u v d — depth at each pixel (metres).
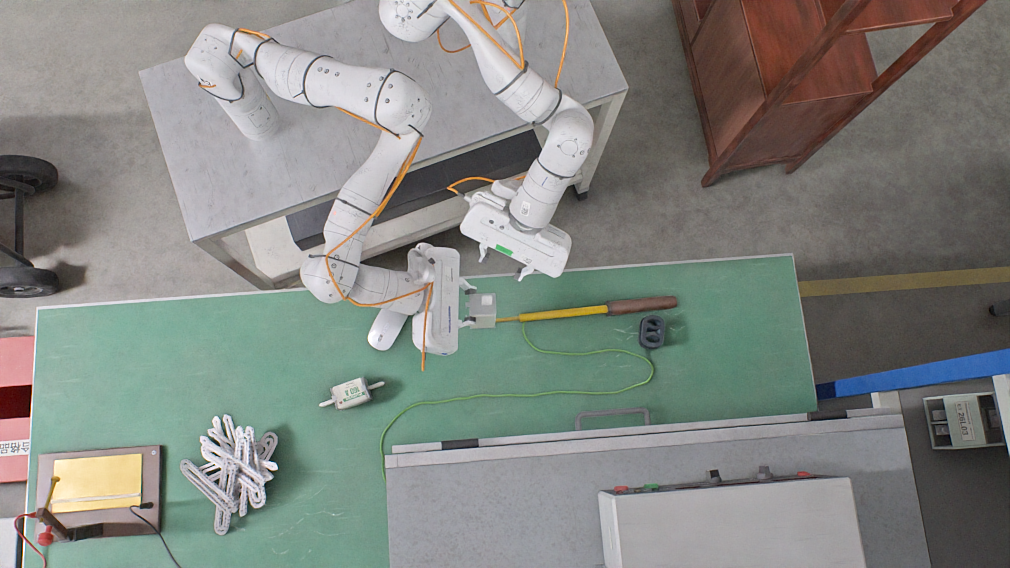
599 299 1.616
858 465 1.223
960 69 2.629
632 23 2.647
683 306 1.615
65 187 2.484
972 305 2.448
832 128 2.175
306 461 1.533
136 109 2.547
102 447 1.533
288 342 1.585
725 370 1.587
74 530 1.384
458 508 1.198
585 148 1.200
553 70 1.754
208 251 1.743
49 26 2.608
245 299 1.603
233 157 1.695
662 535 1.050
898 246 2.487
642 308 1.587
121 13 2.623
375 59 1.752
